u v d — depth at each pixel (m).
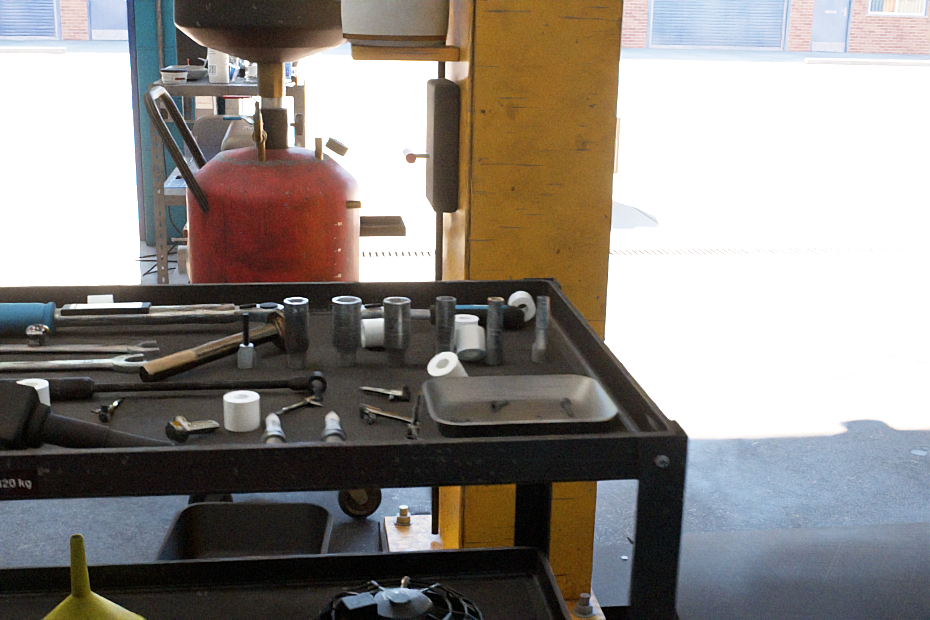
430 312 1.200
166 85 3.683
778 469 2.900
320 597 1.316
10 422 0.806
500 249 1.907
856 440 3.104
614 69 1.851
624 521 2.594
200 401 0.981
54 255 5.065
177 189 3.889
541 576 1.346
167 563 1.316
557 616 1.258
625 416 0.963
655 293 4.626
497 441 0.818
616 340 3.975
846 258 5.347
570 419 0.937
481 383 0.974
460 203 1.942
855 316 4.348
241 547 2.403
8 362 1.050
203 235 2.411
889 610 2.198
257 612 1.280
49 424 0.821
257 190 2.347
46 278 4.658
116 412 0.951
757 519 2.616
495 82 1.831
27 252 5.113
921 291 4.756
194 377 1.042
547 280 1.284
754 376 3.622
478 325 1.207
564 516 2.057
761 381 3.575
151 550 2.408
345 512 2.561
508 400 0.966
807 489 2.783
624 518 2.609
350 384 1.032
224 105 5.177
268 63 2.424
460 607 1.264
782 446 3.052
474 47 1.813
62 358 1.087
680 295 4.603
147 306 1.163
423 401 0.993
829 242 5.701
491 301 1.081
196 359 1.047
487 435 0.880
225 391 1.007
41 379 0.972
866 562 2.348
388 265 5.006
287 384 0.999
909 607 2.208
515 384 0.978
